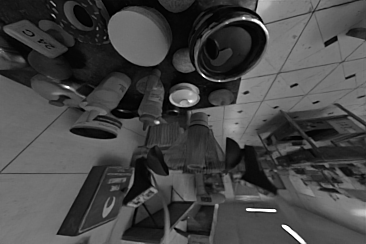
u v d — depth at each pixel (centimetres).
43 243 33.5
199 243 131.8
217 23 9.4
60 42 24.4
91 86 35.0
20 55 25.7
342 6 57.5
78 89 30.7
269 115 166.4
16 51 24.8
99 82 35.7
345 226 350.3
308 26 65.2
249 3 19.7
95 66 30.4
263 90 115.3
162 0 17.6
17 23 18.3
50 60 24.0
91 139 52.9
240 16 8.8
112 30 16.0
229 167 8.9
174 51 27.2
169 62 29.8
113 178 50.8
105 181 47.0
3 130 31.0
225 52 12.5
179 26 22.6
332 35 69.8
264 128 215.3
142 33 16.4
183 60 26.3
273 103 137.5
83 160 48.0
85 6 17.5
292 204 588.0
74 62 29.3
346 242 273.3
